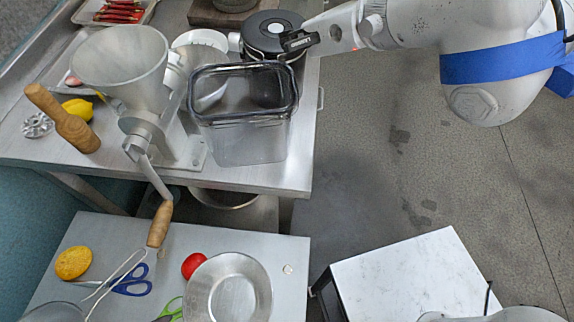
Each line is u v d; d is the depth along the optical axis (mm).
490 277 1230
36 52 678
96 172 576
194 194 1068
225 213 1158
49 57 713
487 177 1490
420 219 1364
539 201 1422
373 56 1983
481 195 1435
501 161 1543
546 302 1182
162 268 650
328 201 1406
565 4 242
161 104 431
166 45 378
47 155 572
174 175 552
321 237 1311
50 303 561
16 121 616
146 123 419
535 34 236
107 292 567
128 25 400
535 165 1533
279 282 638
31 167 593
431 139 1614
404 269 694
